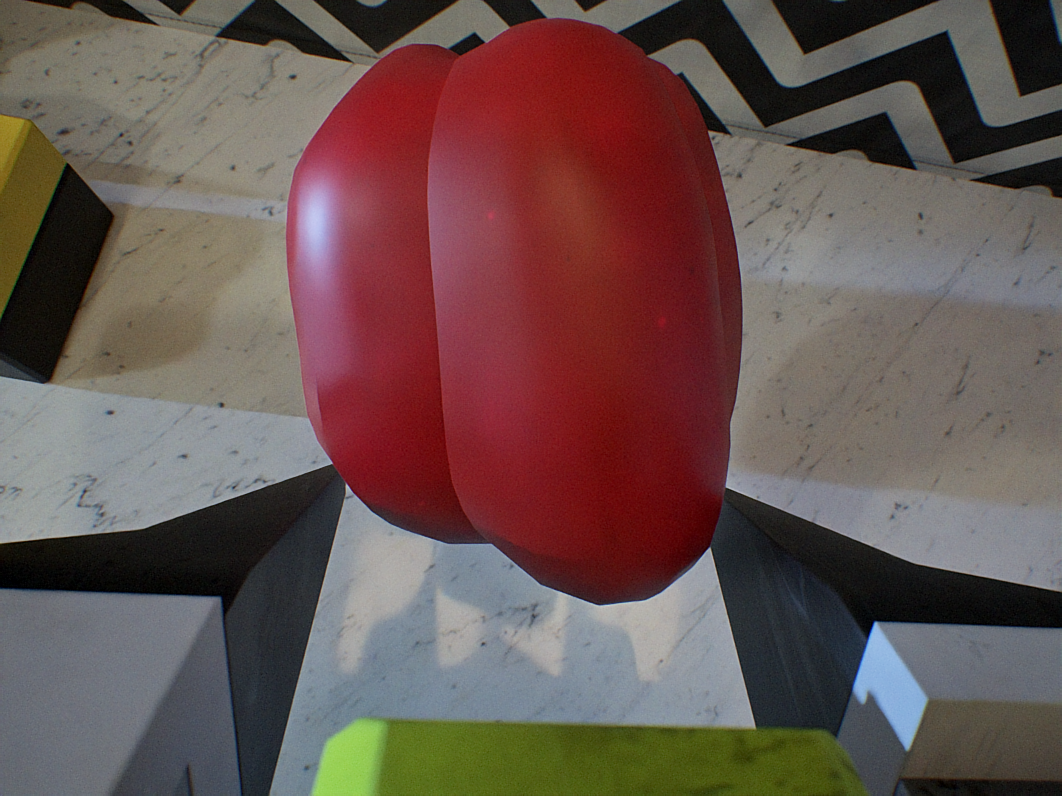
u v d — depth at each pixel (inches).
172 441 9.92
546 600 9.70
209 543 3.52
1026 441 10.90
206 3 11.20
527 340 3.73
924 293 11.50
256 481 9.85
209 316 10.47
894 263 11.61
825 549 4.13
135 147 11.16
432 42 11.21
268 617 3.57
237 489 9.80
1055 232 12.02
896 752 2.91
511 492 4.00
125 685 2.46
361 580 9.59
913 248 11.72
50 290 9.66
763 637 4.29
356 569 9.62
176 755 2.55
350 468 4.36
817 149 12.06
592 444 3.78
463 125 3.78
